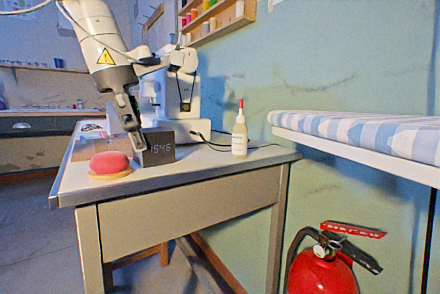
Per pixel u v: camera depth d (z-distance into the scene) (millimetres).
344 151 178
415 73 379
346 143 174
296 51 584
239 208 513
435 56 355
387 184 429
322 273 428
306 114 229
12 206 1656
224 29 792
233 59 831
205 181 443
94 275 348
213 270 1082
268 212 736
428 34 360
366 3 433
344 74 482
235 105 846
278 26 630
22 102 2086
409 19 379
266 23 669
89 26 330
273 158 507
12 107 2053
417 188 390
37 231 1358
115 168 340
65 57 2207
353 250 407
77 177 344
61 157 2341
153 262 1125
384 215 438
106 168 334
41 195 1852
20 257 1136
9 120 1599
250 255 847
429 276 386
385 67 415
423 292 306
